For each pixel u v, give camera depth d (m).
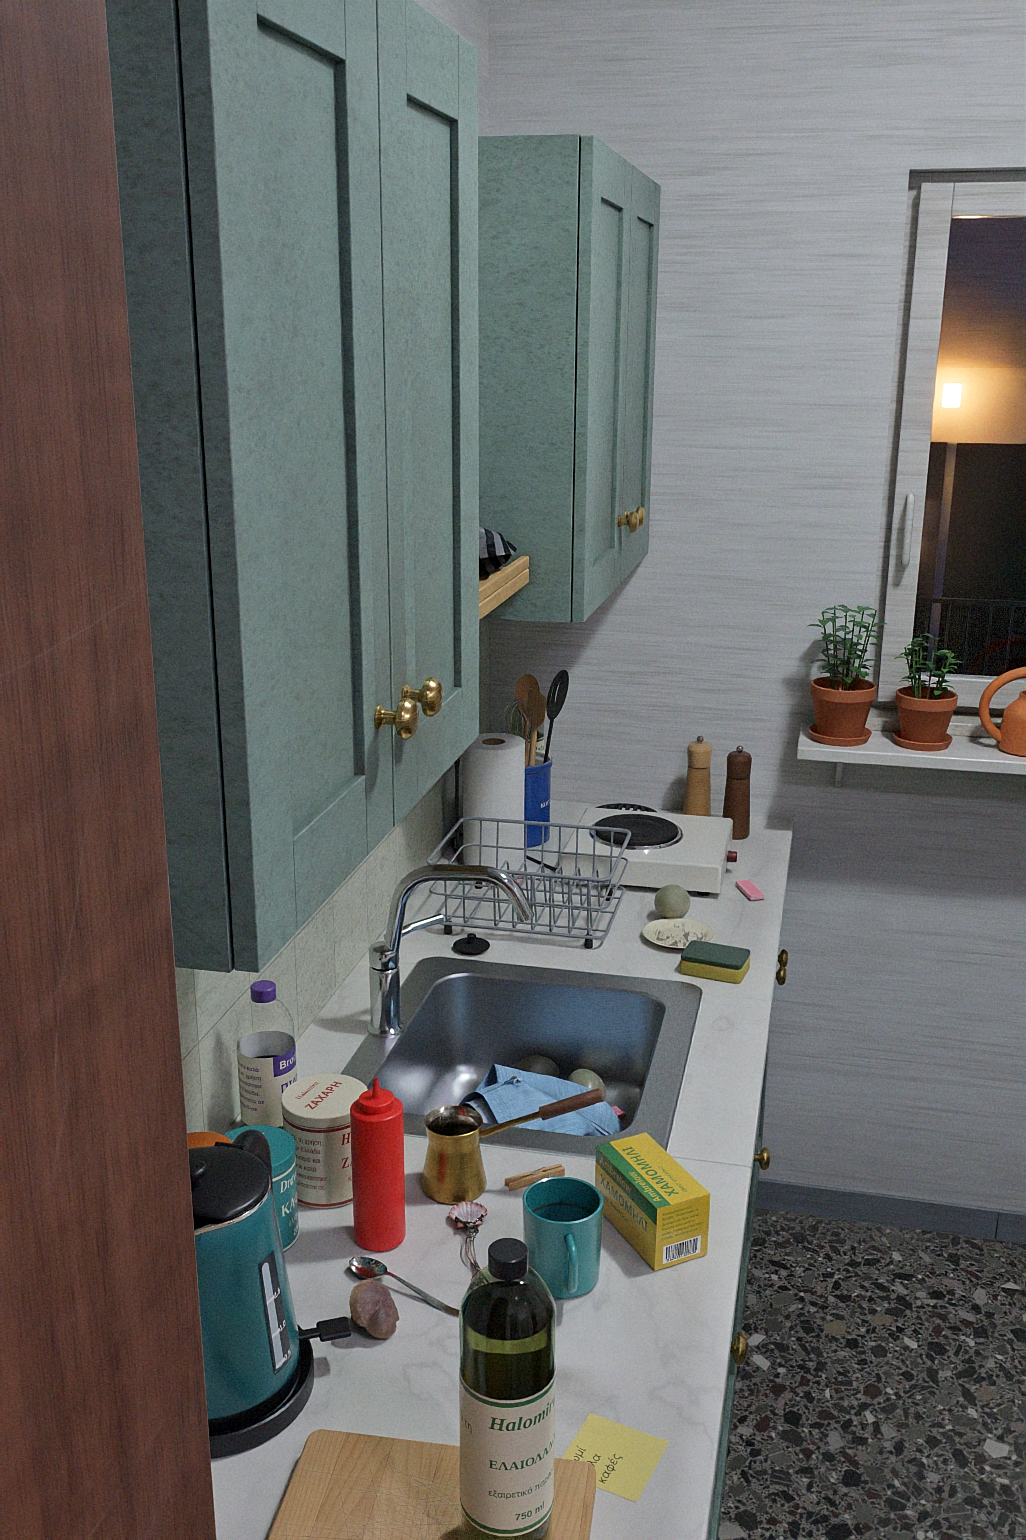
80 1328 0.169
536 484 2.034
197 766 0.907
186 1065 1.597
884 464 2.604
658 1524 1.159
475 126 1.313
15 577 0.144
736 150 2.506
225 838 0.924
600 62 2.513
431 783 1.329
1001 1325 2.740
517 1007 2.138
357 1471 1.182
